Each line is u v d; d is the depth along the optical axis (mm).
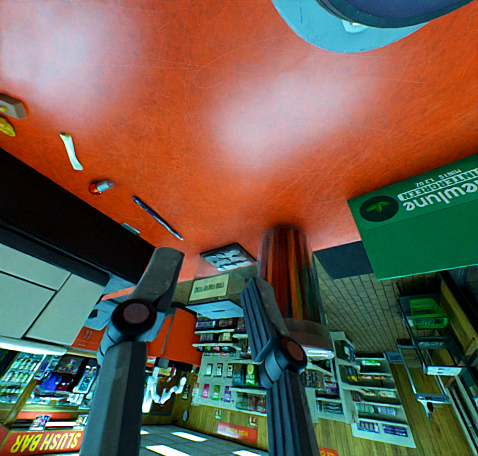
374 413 4845
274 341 74
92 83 235
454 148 249
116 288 459
